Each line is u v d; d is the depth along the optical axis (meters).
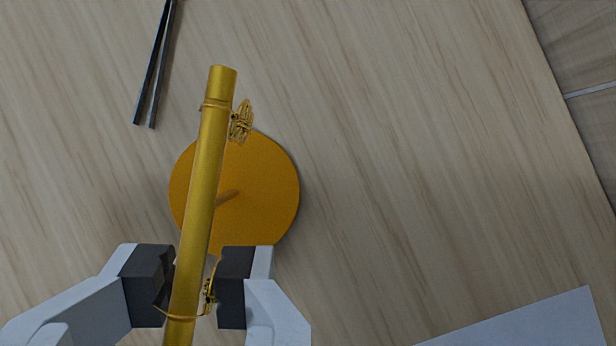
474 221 0.204
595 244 0.209
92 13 0.191
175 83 0.194
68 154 0.189
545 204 0.208
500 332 0.204
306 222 0.198
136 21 0.193
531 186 0.207
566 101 0.215
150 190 0.192
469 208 0.204
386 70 0.202
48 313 0.093
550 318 0.206
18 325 0.089
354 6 0.201
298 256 0.197
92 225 0.189
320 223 0.198
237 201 0.190
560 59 0.206
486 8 0.207
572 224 0.209
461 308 0.203
